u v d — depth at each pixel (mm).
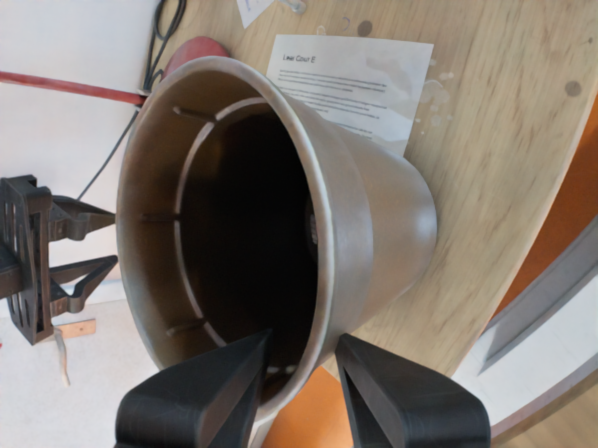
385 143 253
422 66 228
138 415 63
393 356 99
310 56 297
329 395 1437
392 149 249
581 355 611
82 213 263
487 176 204
